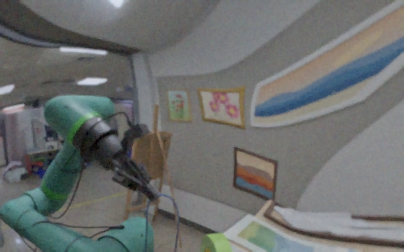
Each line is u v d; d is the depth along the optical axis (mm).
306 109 1035
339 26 981
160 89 2139
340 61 972
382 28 929
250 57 1166
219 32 1275
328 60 988
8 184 5861
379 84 927
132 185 456
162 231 2536
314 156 1053
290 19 1066
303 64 1025
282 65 1078
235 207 1920
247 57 1176
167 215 2879
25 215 674
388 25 924
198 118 1907
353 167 994
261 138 1291
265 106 1158
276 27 1095
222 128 1694
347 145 991
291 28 1057
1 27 1268
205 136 1940
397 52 914
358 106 959
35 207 779
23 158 6622
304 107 1038
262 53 1127
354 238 501
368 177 982
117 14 1221
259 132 1282
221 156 1866
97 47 1778
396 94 921
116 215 3075
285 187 1236
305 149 1070
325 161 1032
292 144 1108
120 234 590
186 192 2476
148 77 2099
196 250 2100
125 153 468
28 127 6369
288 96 1070
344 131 984
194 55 1452
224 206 2057
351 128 973
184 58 1549
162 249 2180
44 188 786
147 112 2406
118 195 3920
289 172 1170
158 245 2258
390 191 968
